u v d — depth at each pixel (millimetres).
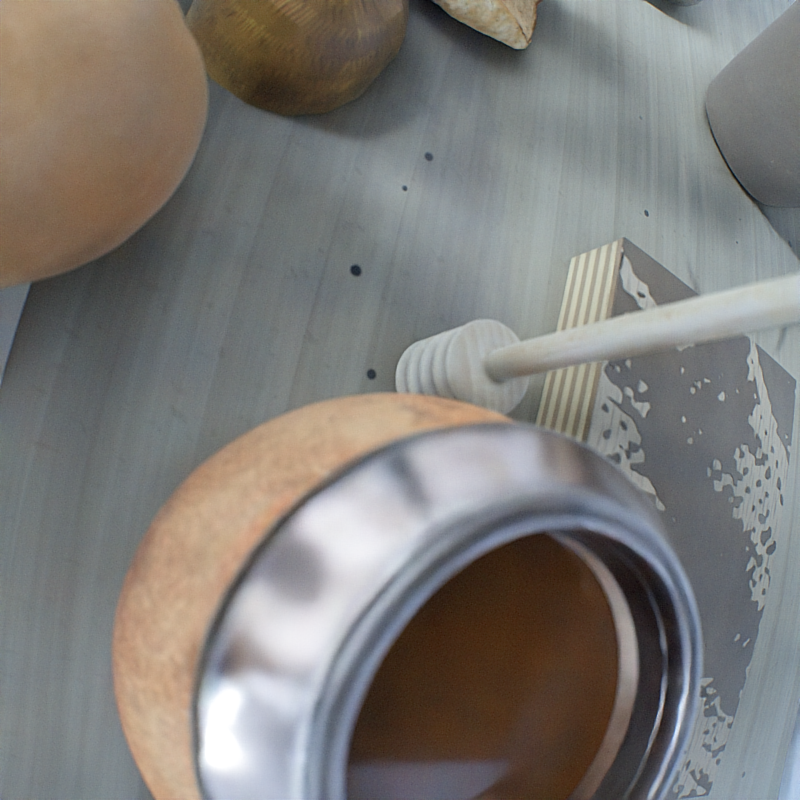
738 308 84
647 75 226
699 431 177
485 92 182
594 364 163
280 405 144
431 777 77
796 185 219
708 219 230
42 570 115
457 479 71
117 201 87
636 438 163
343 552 65
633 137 214
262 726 58
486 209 177
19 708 107
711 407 181
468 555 65
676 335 95
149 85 78
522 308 179
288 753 57
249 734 58
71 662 115
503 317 175
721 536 179
